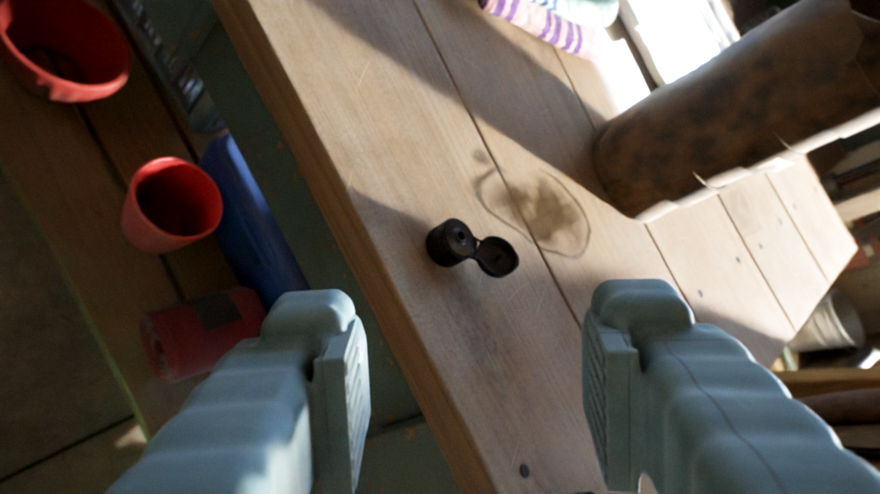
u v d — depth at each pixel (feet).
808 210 2.736
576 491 1.308
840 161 7.387
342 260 1.551
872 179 7.098
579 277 1.576
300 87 1.212
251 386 0.506
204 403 0.488
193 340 2.536
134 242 2.757
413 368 1.223
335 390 0.539
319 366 0.534
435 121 1.431
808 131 1.503
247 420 0.449
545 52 1.847
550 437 1.314
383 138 1.306
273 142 1.578
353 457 0.558
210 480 0.379
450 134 1.449
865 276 7.585
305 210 1.582
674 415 0.451
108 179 2.837
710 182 1.682
